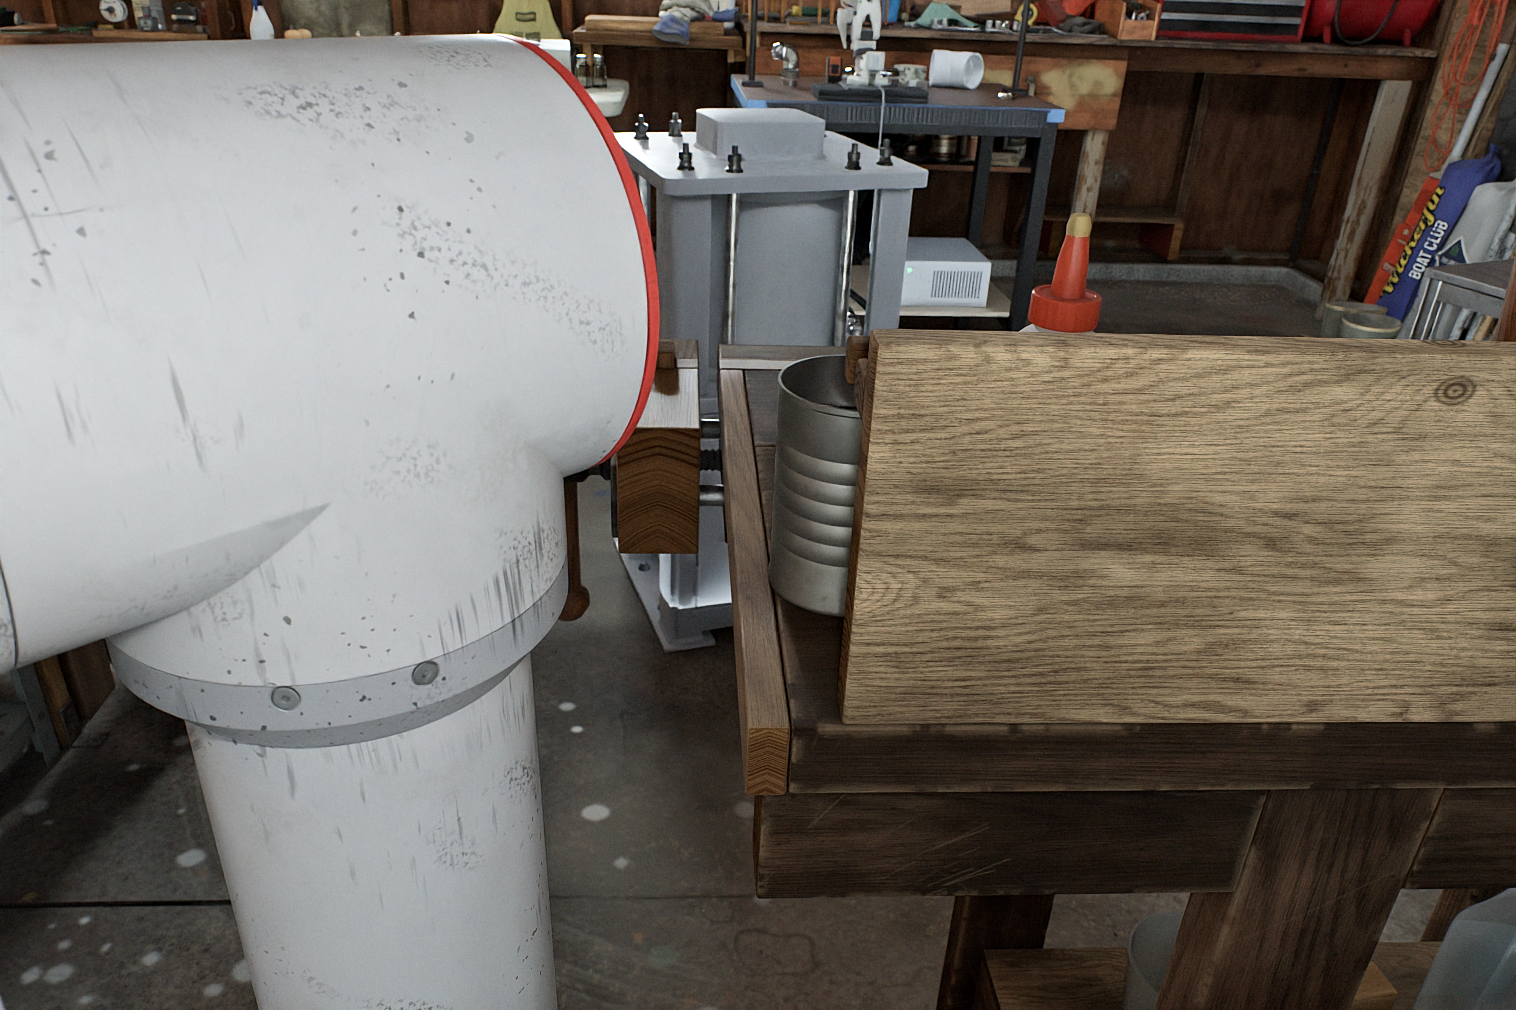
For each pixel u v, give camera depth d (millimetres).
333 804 265
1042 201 2987
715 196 1716
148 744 1706
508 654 262
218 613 226
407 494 226
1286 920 563
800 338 1835
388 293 209
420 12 3986
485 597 250
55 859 1490
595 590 2163
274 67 214
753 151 1758
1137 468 411
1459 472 419
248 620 227
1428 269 2131
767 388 811
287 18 3954
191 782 1634
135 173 184
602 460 289
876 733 462
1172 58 3574
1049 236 4201
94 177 180
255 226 193
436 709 256
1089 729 468
